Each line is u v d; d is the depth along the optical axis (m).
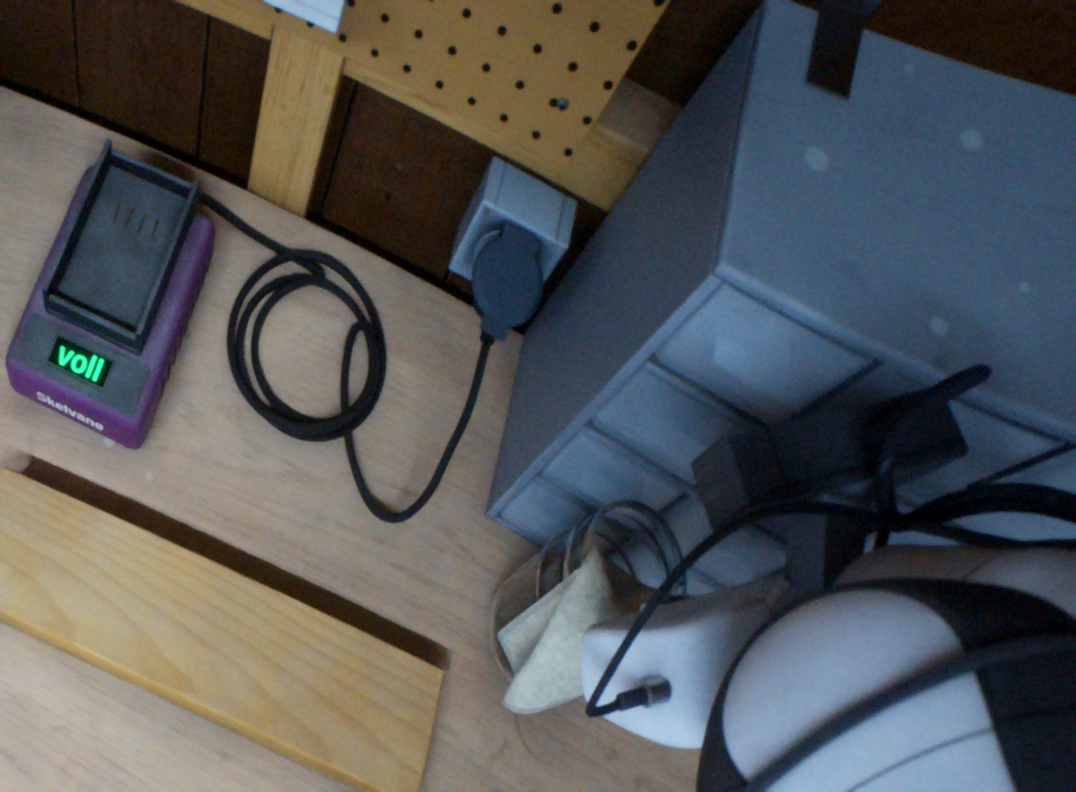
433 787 0.611
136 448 0.647
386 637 0.632
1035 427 0.346
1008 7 0.399
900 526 0.302
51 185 0.709
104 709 0.624
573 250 0.648
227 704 0.585
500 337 0.554
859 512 0.299
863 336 0.350
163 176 0.630
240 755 0.617
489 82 0.487
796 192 0.364
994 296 0.352
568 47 0.442
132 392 0.615
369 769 0.576
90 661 0.617
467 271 0.611
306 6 0.404
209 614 0.597
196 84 0.705
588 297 0.535
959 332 0.349
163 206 0.640
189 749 0.618
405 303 0.686
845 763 0.194
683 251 0.401
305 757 0.585
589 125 0.475
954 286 0.354
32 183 0.710
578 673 0.507
